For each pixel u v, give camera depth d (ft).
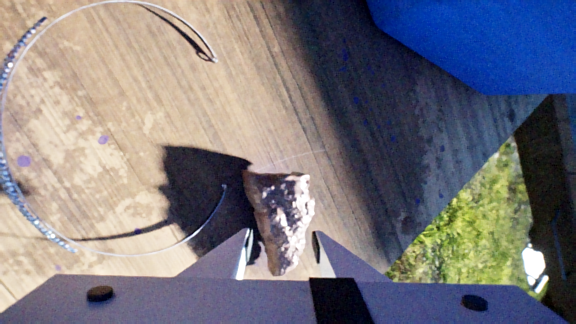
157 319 0.287
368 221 1.168
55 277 0.353
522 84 1.192
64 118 0.704
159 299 0.318
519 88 1.230
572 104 1.951
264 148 0.948
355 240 1.141
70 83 0.707
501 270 5.518
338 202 1.094
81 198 0.728
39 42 0.676
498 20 0.867
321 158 1.050
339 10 1.056
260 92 0.932
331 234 1.087
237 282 0.356
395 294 0.341
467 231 4.913
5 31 0.649
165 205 0.819
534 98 1.721
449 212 4.664
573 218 2.221
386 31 1.067
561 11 0.777
